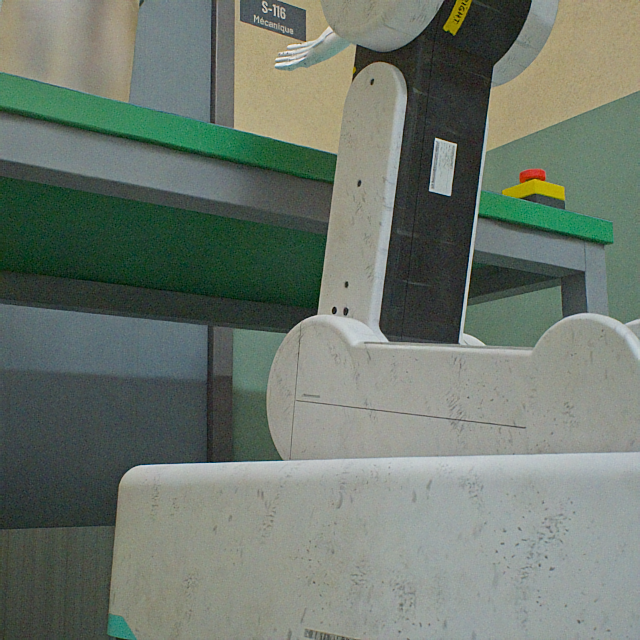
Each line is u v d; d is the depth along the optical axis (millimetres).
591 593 525
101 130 963
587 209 1998
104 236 1374
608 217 1951
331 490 642
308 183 1118
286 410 916
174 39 2153
